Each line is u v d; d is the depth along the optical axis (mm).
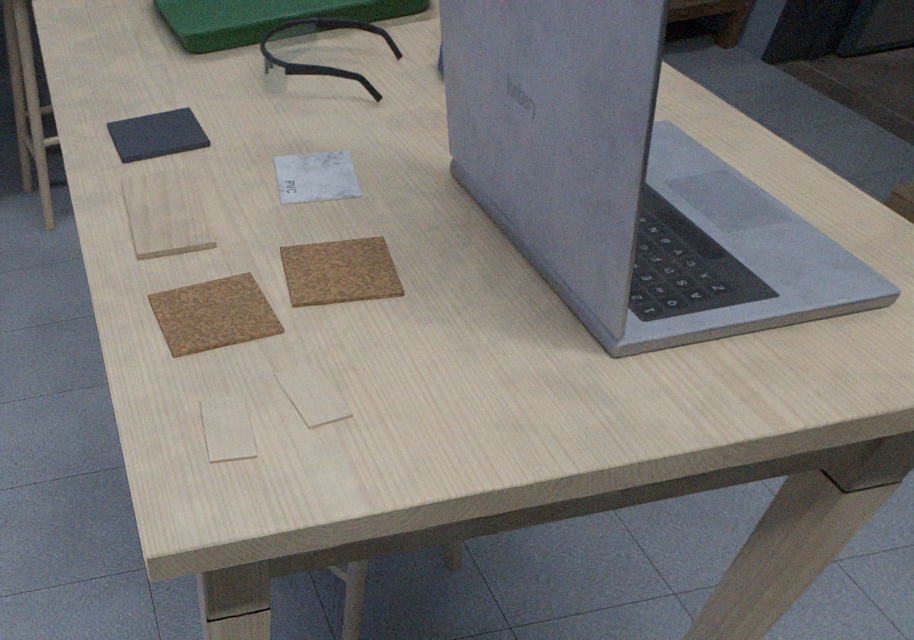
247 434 558
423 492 514
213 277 689
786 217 646
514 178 632
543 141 562
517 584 1403
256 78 944
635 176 468
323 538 518
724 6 2572
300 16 990
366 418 562
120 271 708
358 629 1297
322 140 831
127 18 1110
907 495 1451
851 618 1305
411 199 742
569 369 576
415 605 1394
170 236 726
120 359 629
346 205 745
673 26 2830
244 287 669
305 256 690
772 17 2538
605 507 627
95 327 1995
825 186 695
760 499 1474
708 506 1475
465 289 647
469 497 513
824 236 625
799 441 531
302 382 587
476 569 1431
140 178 801
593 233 541
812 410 529
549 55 512
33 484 1665
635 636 1319
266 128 860
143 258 716
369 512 508
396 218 723
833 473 668
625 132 462
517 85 570
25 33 1972
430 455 534
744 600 807
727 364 564
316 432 557
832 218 664
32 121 2110
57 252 2235
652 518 1469
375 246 690
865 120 2304
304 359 609
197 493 531
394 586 1424
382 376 589
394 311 637
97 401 1815
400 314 634
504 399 562
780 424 524
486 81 617
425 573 1435
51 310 2059
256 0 1104
